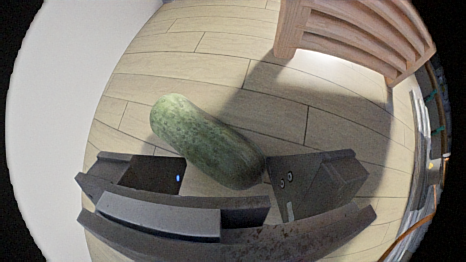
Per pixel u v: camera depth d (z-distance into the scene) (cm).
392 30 5.7
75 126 17.0
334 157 5.2
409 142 12.2
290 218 7.6
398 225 8.1
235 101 18.3
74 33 9.9
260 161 12.4
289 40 15.1
